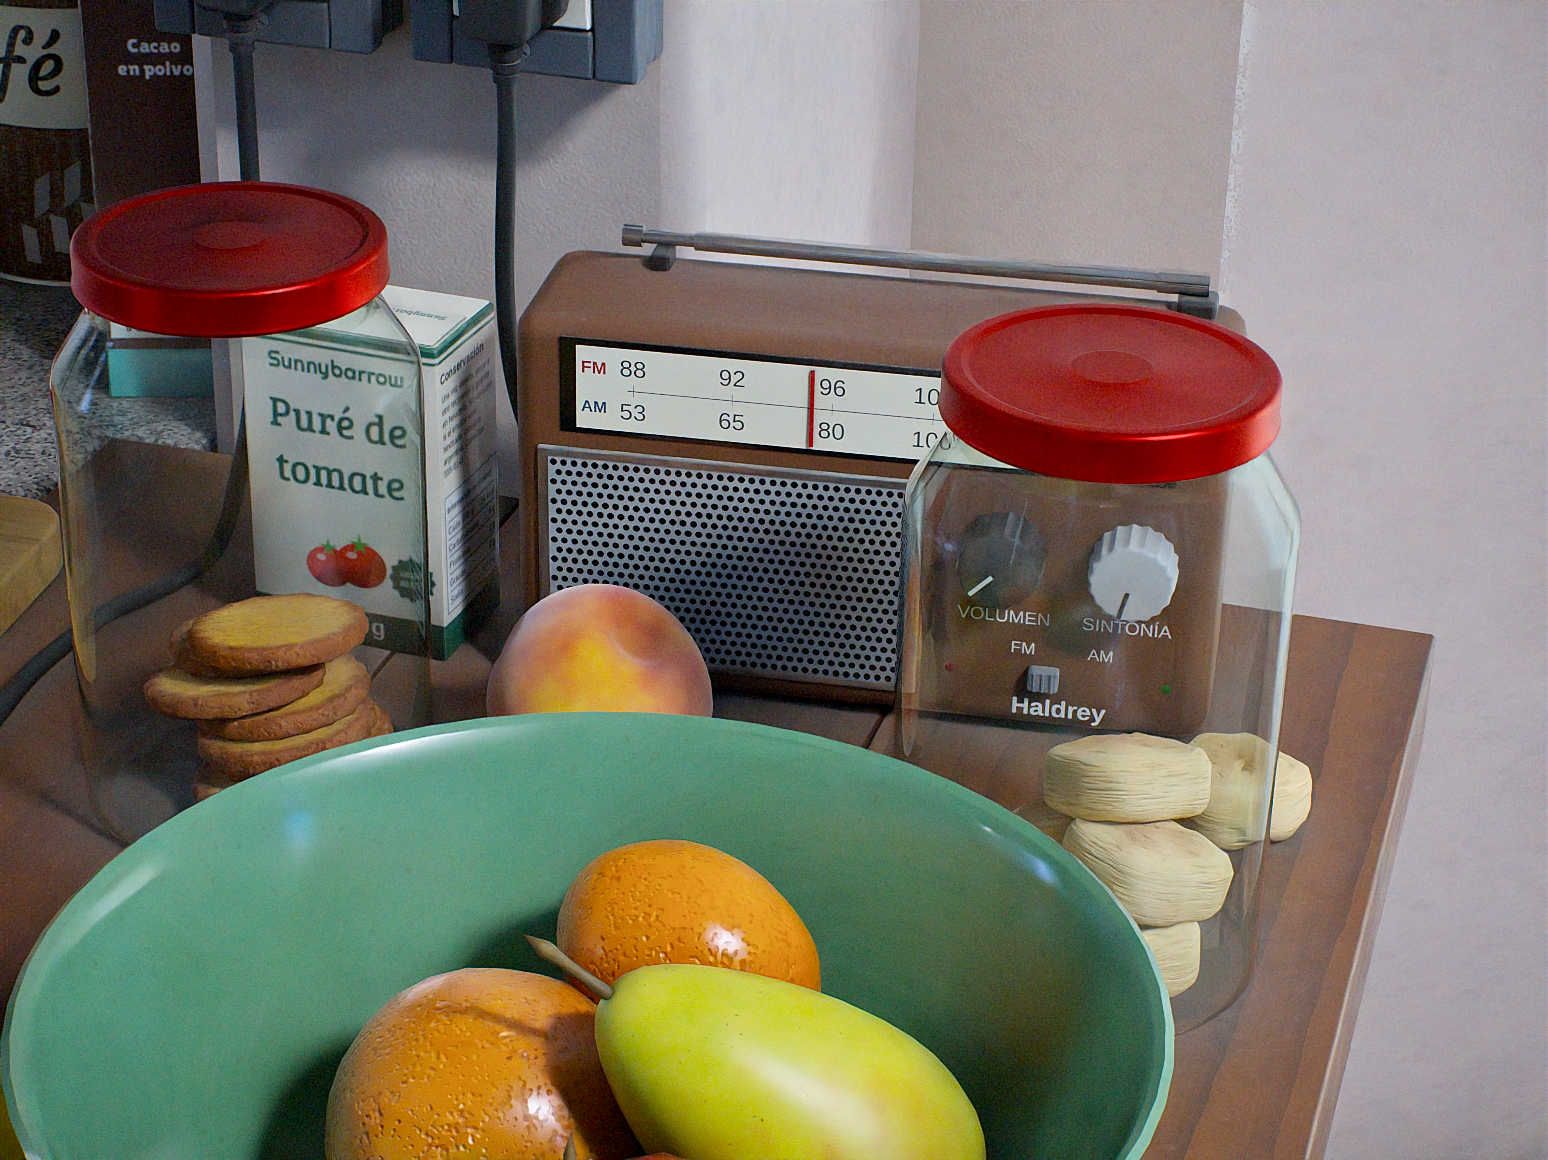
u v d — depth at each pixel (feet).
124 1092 2.298
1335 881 2.981
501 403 3.627
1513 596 4.784
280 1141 2.445
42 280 4.168
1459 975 5.088
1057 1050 2.343
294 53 3.510
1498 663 4.832
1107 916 2.325
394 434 3.214
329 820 2.497
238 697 2.967
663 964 2.258
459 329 3.208
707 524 3.152
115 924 2.339
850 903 2.519
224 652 2.966
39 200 4.116
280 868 2.470
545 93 3.446
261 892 2.458
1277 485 4.557
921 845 2.486
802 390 3.073
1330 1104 2.797
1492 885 5.026
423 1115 2.266
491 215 3.528
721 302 3.135
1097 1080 2.271
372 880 2.516
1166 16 4.237
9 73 4.046
